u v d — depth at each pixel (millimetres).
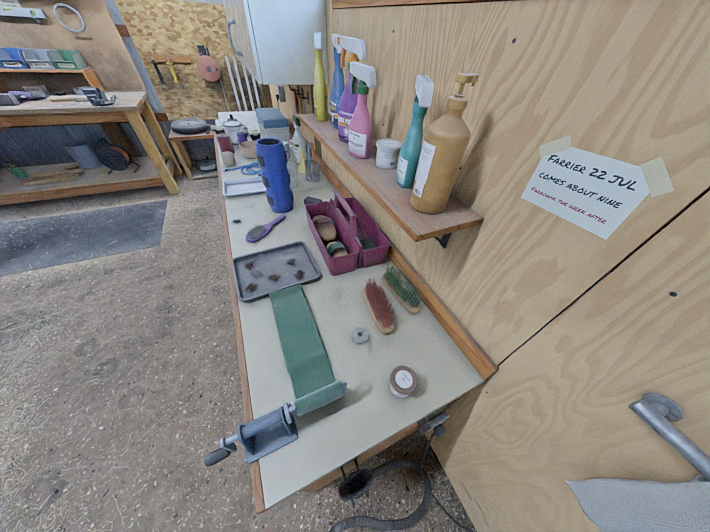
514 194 466
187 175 3012
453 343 739
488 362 630
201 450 1174
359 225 1142
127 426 1223
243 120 2259
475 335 671
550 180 403
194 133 2794
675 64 265
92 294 1768
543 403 531
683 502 318
